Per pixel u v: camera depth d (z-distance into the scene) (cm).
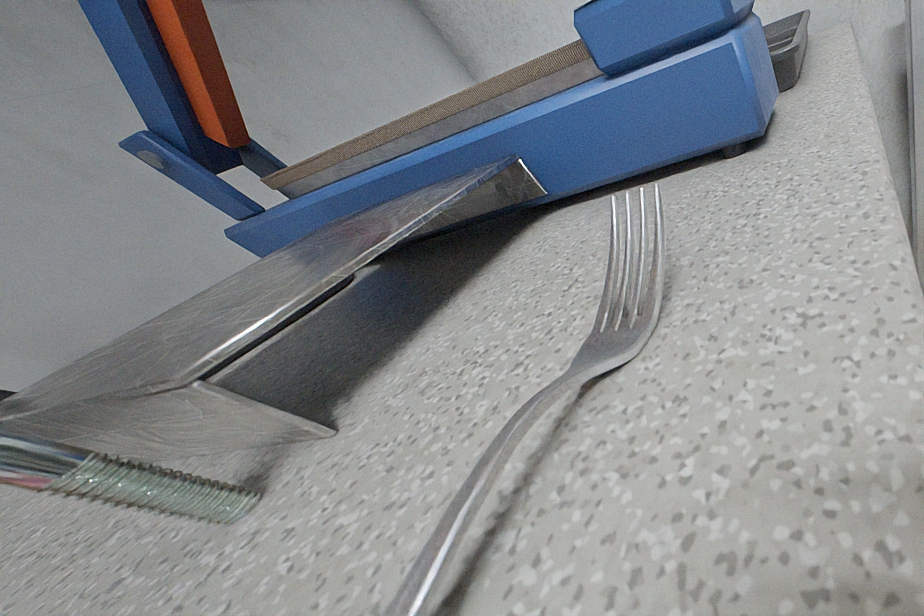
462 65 49.2
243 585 8.9
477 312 16.0
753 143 21.1
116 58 19.7
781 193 15.3
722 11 15.4
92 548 12.0
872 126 17.5
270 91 32.6
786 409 7.8
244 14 31.7
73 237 23.8
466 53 48.2
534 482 8.4
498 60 48.6
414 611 6.0
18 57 22.8
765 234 13.3
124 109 26.0
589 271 15.5
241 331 10.9
